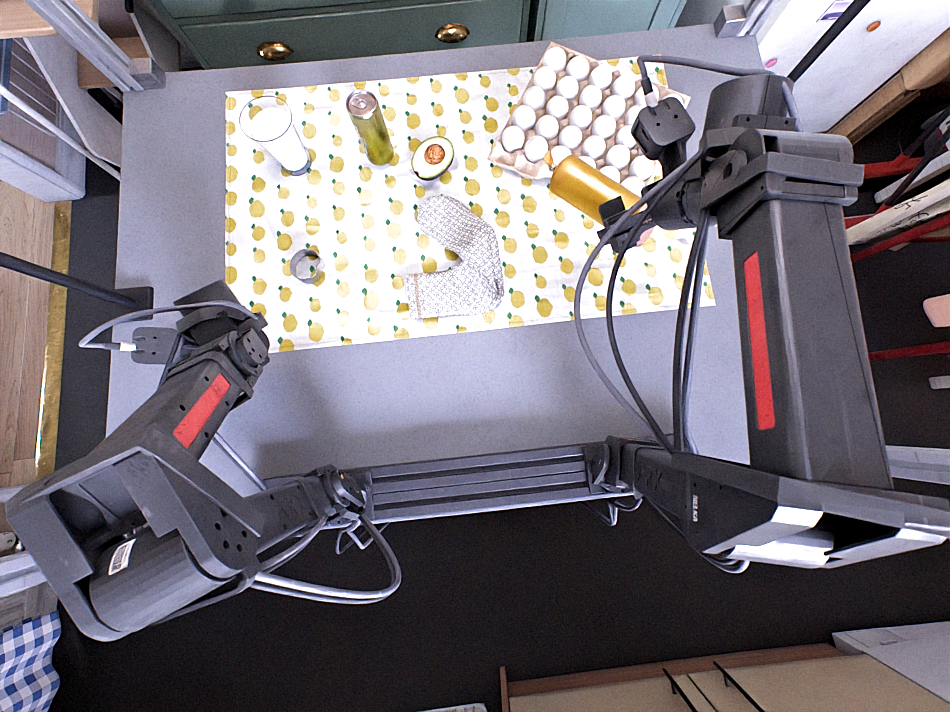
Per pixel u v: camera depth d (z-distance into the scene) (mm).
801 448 238
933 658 1164
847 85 1417
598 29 1327
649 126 424
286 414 726
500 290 747
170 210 798
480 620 1363
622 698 1117
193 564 272
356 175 811
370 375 739
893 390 1502
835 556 266
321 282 770
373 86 848
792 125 345
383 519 657
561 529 1415
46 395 1498
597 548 1404
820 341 256
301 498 454
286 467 710
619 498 1433
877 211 1541
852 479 232
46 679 1014
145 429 276
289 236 787
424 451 714
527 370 740
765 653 1323
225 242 785
